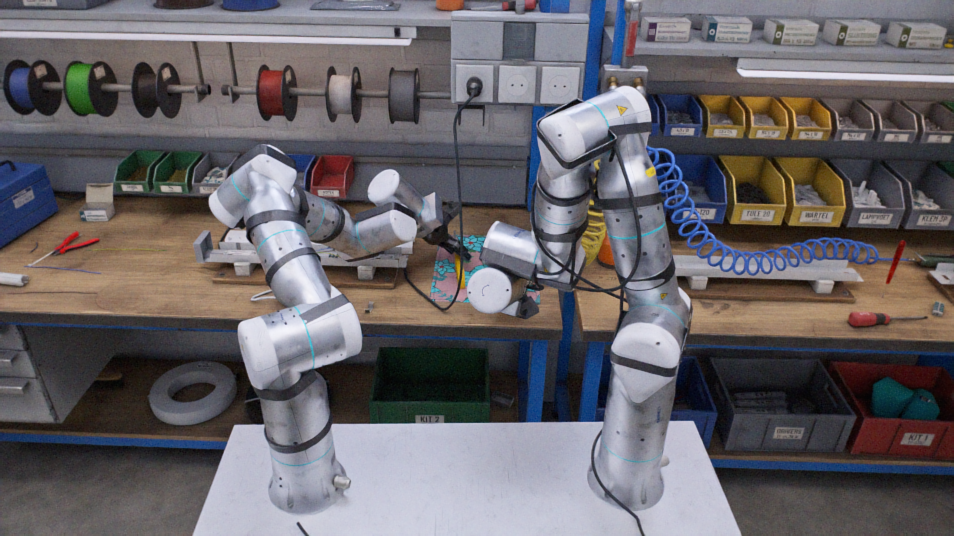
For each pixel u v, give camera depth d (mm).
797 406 2529
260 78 1963
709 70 2146
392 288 1903
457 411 2318
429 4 1969
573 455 1524
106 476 2475
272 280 1305
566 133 1121
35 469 2497
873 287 1948
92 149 2262
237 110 2259
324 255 1962
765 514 2375
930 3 2022
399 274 1971
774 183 2102
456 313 1809
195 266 1992
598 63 2069
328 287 1303
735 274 1890
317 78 2201
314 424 1300
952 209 2058
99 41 2160
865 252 2121
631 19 1469
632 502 1394
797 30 1854
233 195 1441
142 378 2632
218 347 2765
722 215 2049
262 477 1457
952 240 2197
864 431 2284
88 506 2361
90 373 2263
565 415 2523
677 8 2054
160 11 1837
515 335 1775
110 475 2479
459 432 1579
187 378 2586
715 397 2474
